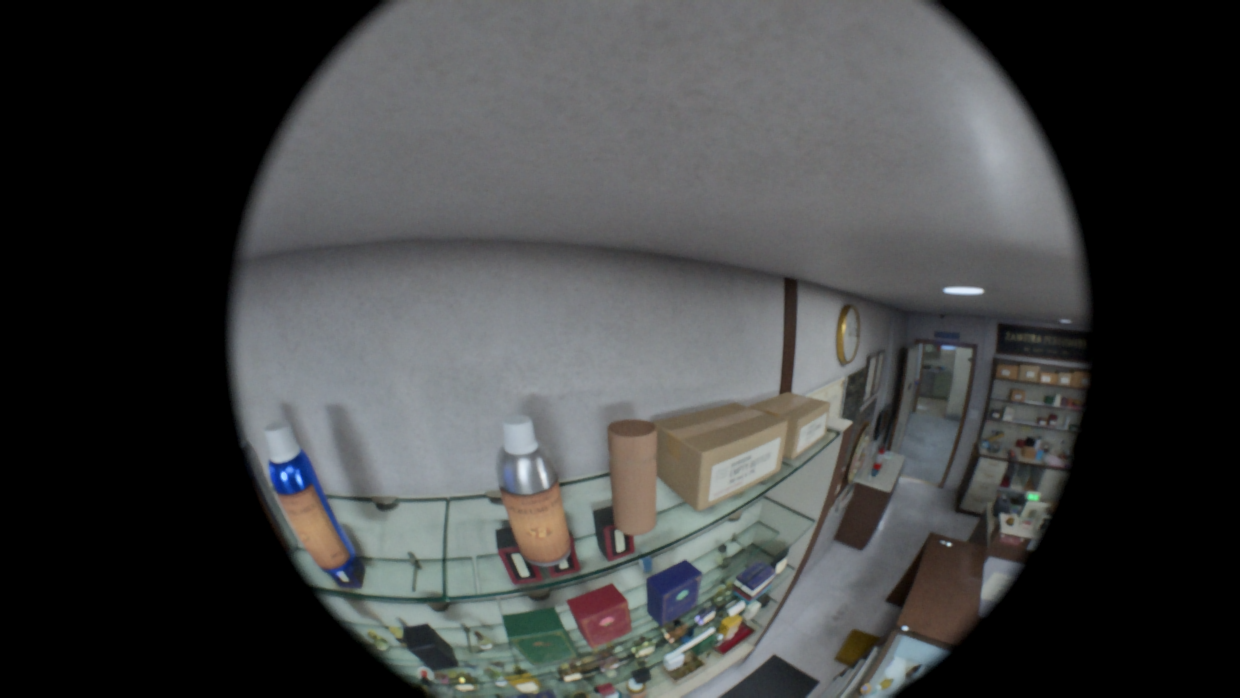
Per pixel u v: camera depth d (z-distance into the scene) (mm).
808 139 147
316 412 216
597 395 555
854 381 1401
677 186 258
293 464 92
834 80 84
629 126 154
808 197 248
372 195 155
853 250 431
